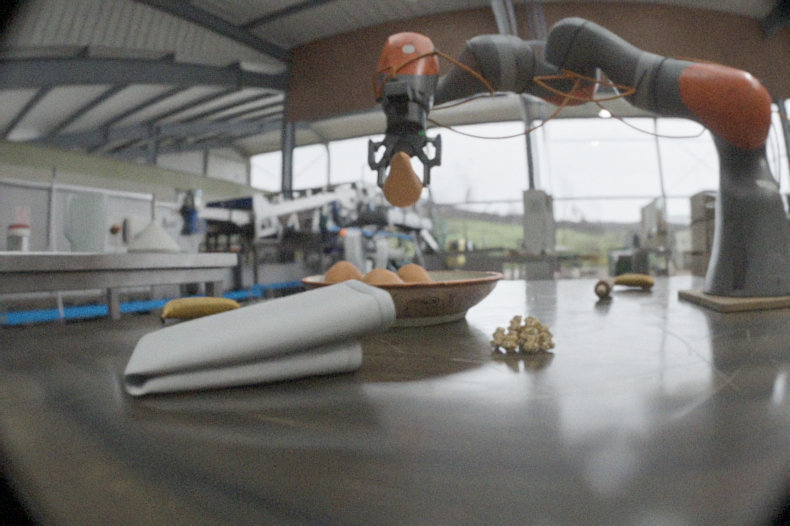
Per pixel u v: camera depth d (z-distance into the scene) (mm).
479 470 175
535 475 163
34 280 535
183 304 643
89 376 276
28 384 218
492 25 8242
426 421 243
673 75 635
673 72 635
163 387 263
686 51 6734
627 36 7215
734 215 577
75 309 2610
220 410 248
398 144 738
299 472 173
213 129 15219
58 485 110
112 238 3200
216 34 7502
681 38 6749
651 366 309
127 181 6705
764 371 226
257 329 304
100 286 697
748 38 6047
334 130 23358
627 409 225
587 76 819
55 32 3832
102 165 6076
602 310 675
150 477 144
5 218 2046
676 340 388
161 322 590
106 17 4751
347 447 205
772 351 268
